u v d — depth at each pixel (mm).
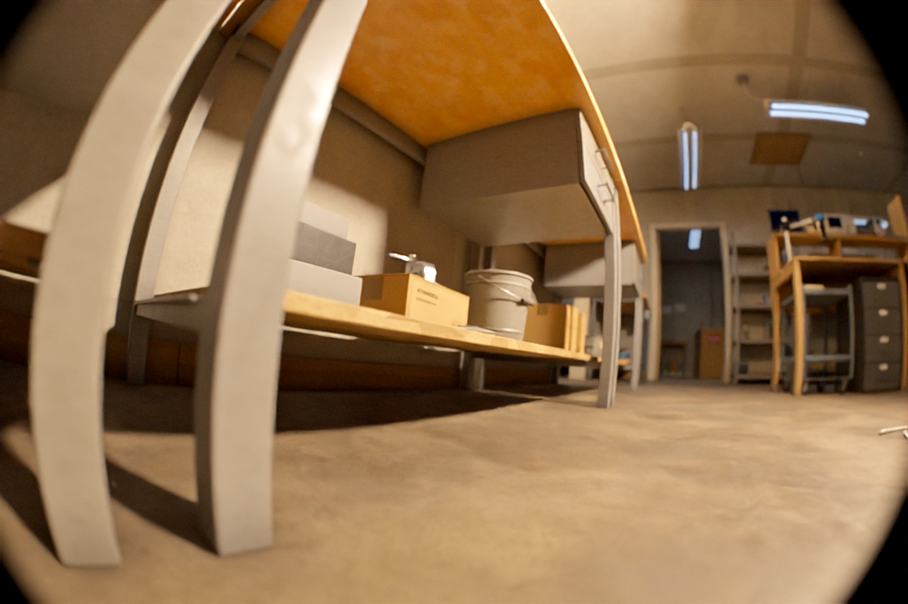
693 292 6672
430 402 995
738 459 395
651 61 2141
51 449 84
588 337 1917
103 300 116
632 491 329
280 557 171
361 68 818
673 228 4052
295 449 401
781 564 116
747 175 3190
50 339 91
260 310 187
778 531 160
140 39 106
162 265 608
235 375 174
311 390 915
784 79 1576
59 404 92
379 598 150
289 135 196
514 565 196
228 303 171
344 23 220
